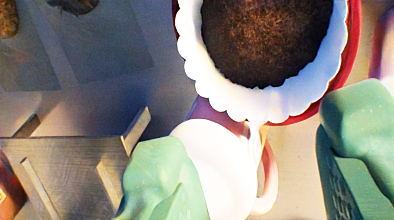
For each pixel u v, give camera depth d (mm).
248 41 245
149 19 376
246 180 268
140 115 425
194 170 97
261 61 251
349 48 219
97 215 483
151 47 392
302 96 241
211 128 271
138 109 446
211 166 267
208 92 273
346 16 206
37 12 443
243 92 274
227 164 263
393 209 63
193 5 251
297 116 251
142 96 432
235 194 271
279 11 227
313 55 239
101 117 484
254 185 276
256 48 246
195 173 97
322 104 86
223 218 285
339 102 81
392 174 69
